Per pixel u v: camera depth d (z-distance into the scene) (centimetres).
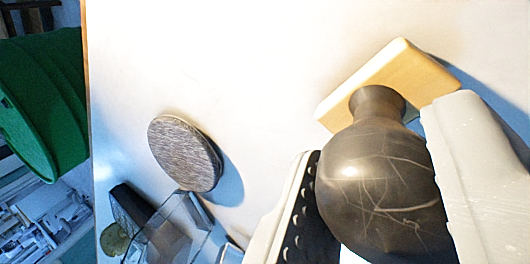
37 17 193.9
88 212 429.0
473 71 8.6
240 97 15.1
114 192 31.4
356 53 10.4
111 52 20.7
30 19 202.5
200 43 14.9
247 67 13.8
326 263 5.6
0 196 251.2
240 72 14.2
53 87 70.2
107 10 18.4
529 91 8.1
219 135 17.8
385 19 9.3
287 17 11.3
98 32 20.4
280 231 5.6
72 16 197.3
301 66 12.0
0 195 250.6
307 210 6.1
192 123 18.9
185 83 17.3
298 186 6.5
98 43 21.2
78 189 459.1
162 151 21.2
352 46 10.4
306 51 11.5
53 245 396.0
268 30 12.1
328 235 6.0
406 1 8.8
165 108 20.0
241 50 13.5
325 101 10.9
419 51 7.9
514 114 8.5
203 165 18.7
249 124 15.7
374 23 9.6
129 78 21.0
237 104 15.5
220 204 22.1
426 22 8.7
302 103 12.9
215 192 21.6
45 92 68.4
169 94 18.9
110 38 19.8
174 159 20.7
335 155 5.4
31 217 432.3
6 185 260.0
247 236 22.0
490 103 8.7
